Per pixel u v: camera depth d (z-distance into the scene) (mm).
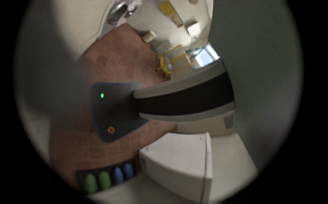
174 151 251
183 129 976
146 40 1595
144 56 1347
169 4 863
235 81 90
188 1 751
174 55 2416
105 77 517
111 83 374
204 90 192
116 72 670
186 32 1609
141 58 1229
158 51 1897
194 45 1908
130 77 832
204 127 698
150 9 1015
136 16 1134
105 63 567
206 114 161
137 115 419
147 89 399
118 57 770
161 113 299
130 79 817
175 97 268
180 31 1600
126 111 365
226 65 131
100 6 147
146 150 286
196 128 802
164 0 810
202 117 167
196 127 818
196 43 1872
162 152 257
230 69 111
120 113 318
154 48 1730
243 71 52
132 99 468
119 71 713
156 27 1497
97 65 466
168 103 284
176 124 1166
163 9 992
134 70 953
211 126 604
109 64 613
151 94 360
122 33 993
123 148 215
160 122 841
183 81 256
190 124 956
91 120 196
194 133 748
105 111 240
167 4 866
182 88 255
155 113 324
